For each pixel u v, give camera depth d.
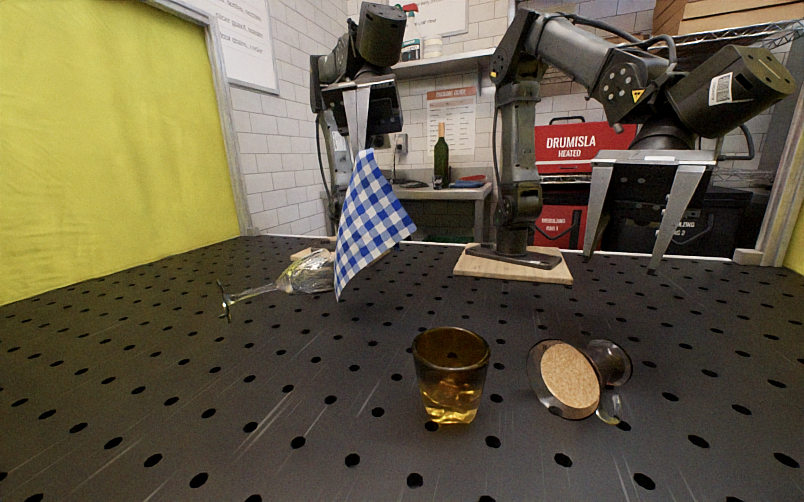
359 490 0.227
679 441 0.254
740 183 1.455
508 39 0.551
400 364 0.364
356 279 0.631
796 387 0.305
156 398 0.326
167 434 0.281
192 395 0.328
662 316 0.444
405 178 1.948
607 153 0.352
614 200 0.359
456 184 1.638
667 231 0.300
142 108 0.772
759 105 0.295
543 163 1.328
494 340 0.403
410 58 1.656
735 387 0.309
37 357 0.408
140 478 0.242
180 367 0.375
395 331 0.434
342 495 0.224
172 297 0.580
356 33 0.494
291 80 1.457
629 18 1.438
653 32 1.315
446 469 0.239
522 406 0.296
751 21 1.016
